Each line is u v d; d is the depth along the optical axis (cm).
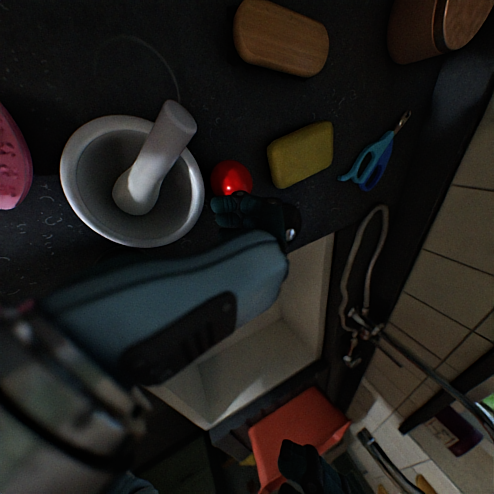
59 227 17.9
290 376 73.7
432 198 33.4
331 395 100.9
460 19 17.8
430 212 34.5
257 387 71.8
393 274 46.2
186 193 18.3
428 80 27.0
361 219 36.8
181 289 6.1
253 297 8.0
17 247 17.4
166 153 12.5
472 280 33.9
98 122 12.0
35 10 12.0
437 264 37.9
